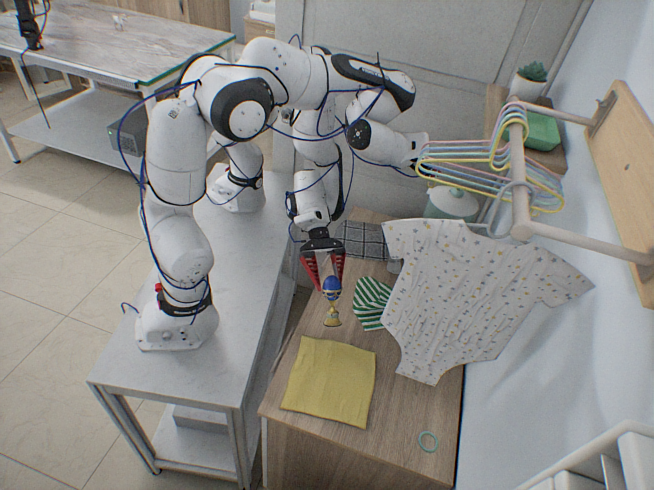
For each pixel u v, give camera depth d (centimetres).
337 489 117.6
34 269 210.7
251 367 103.6
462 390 109.7
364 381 105.5
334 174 115.3
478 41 119.0
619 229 53.6
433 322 72.8
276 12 131.3
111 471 148.6
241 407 97.9
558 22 109.7
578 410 53.2
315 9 127.7
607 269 56.8
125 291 207.6
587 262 63.2
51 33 221.8
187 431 148.1
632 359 45.8
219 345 106.9
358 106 94.6
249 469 137.4
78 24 236.3
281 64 71.5
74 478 145.4
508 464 68.5
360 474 103.2
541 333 71.9
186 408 144.3
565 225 75.9
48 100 338.4
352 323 118.9
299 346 111.3
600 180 63.3
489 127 92.2
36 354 177.5
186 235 80.9
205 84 68.1
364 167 160.2
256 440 149.8
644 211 49.2
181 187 74.8
